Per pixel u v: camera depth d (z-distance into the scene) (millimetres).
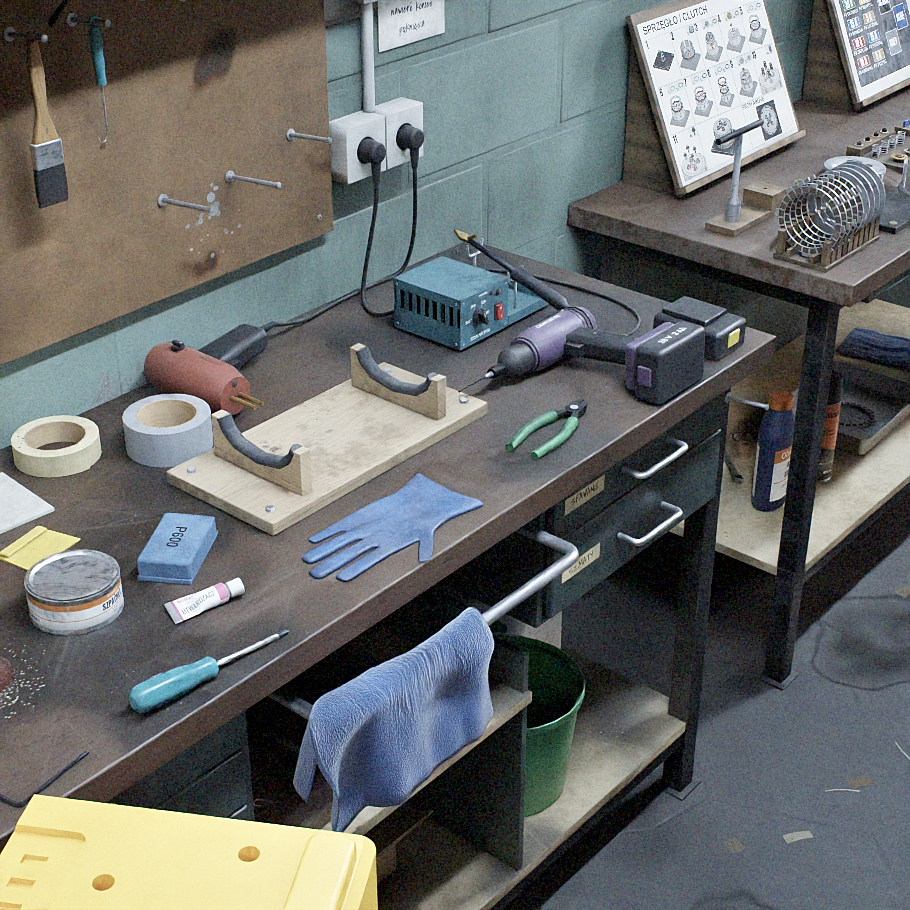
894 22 3412
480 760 2296
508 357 2139
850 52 3274
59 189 1870
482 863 2356
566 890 2524
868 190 2601
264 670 1610
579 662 2789
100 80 1865
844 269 2571
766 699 2950
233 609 1697
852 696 2958
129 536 1825
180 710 1547
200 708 1551
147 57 1968
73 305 2006
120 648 1636
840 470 3189
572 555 1931
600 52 2766
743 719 2899
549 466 1967
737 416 3392
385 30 2311
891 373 3573
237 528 1840
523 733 2213
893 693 2966
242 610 1696
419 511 1870
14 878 949
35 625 1668
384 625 2313
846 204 2548
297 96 2195
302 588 1732
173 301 2165
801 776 2762
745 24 3007
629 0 2783
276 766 1942
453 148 2533
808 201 2660
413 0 2337
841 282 2526
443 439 2029
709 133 2902
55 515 1866
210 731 1574
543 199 2777
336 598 1715
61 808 993
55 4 1838
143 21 1945
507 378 2181
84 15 1875
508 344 2277
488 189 2642
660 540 3433
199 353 2092
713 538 2482
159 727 1524
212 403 2047
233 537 1823
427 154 2486
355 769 1711
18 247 1910
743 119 2982
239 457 1923
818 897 2510
